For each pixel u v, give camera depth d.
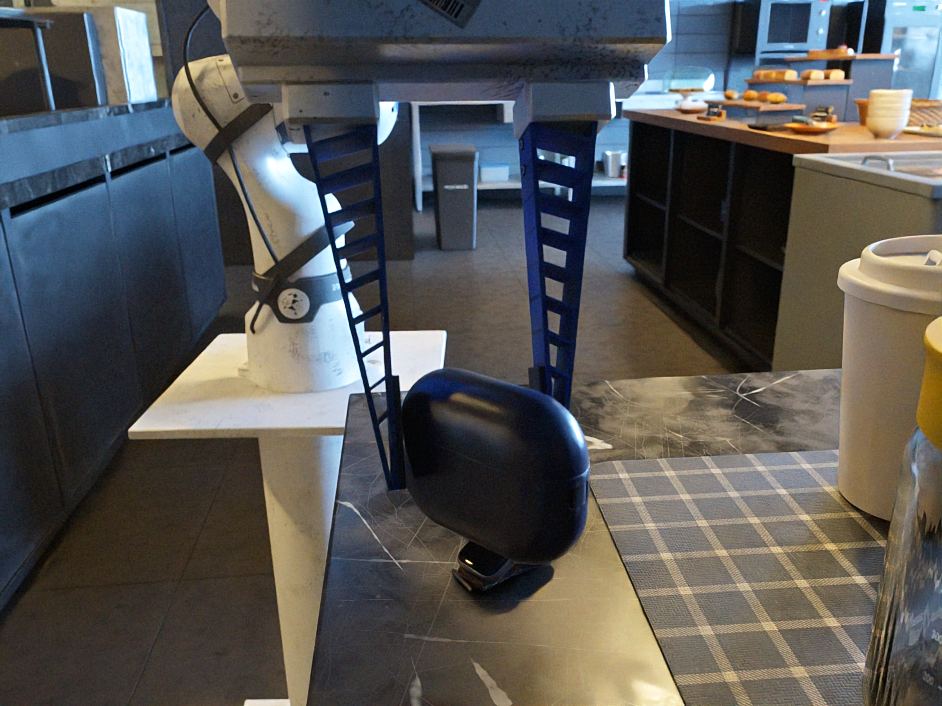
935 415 0.239
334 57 0.218
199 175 3.558
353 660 0.320
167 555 1.984
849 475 0.421
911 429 0.384
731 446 0.494
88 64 2.705
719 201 3.882
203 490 2.290
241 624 1.732
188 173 3.373
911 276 0.366
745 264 3.245
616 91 0.245
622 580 0.367
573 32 0.218
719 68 7.146
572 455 0.203
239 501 2.228
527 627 0.337
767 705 0.292
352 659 0.320
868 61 3.117
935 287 0.360
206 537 2.058
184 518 2.147
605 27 0.220
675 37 7.021
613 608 0.348
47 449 1.946
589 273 4.633
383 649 0.325
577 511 0.208
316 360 0.975
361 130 0.224
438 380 0.227
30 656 1.647
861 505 0.417
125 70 2.800
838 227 2.048
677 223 3.898
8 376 1.773
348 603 0.354
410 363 1.070
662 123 3.801
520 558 0.216
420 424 0.227
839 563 0.375
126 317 2.540
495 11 0.215
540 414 0.205
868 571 0.368
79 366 2.159
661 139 4.475
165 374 2.921
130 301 2.575
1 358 1.747
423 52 0.219
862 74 3.132
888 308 0.372
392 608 0.350
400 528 0.411
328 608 0.351
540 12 0.217
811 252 2.189
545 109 0.229
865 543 0.390
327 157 0.236
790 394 0.571
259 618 1.750
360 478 0.462
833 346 2.099
